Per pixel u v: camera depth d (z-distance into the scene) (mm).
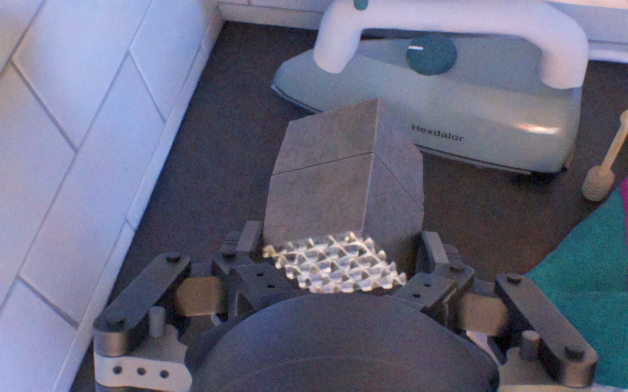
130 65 565
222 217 616
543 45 519
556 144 558
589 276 531
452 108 572
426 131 599
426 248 259
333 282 275
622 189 554
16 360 479
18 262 464
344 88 611
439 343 145
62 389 545
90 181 535
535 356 195
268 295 193
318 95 635
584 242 537
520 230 576
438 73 570
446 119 580
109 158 557
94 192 543
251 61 704
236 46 717
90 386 552
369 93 600
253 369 131
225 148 654
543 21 506
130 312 196
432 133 598
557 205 583
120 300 203
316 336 136
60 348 532
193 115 678
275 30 722
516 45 577
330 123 282
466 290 230
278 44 712
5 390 473
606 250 534
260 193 624
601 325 502
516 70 564
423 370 129
